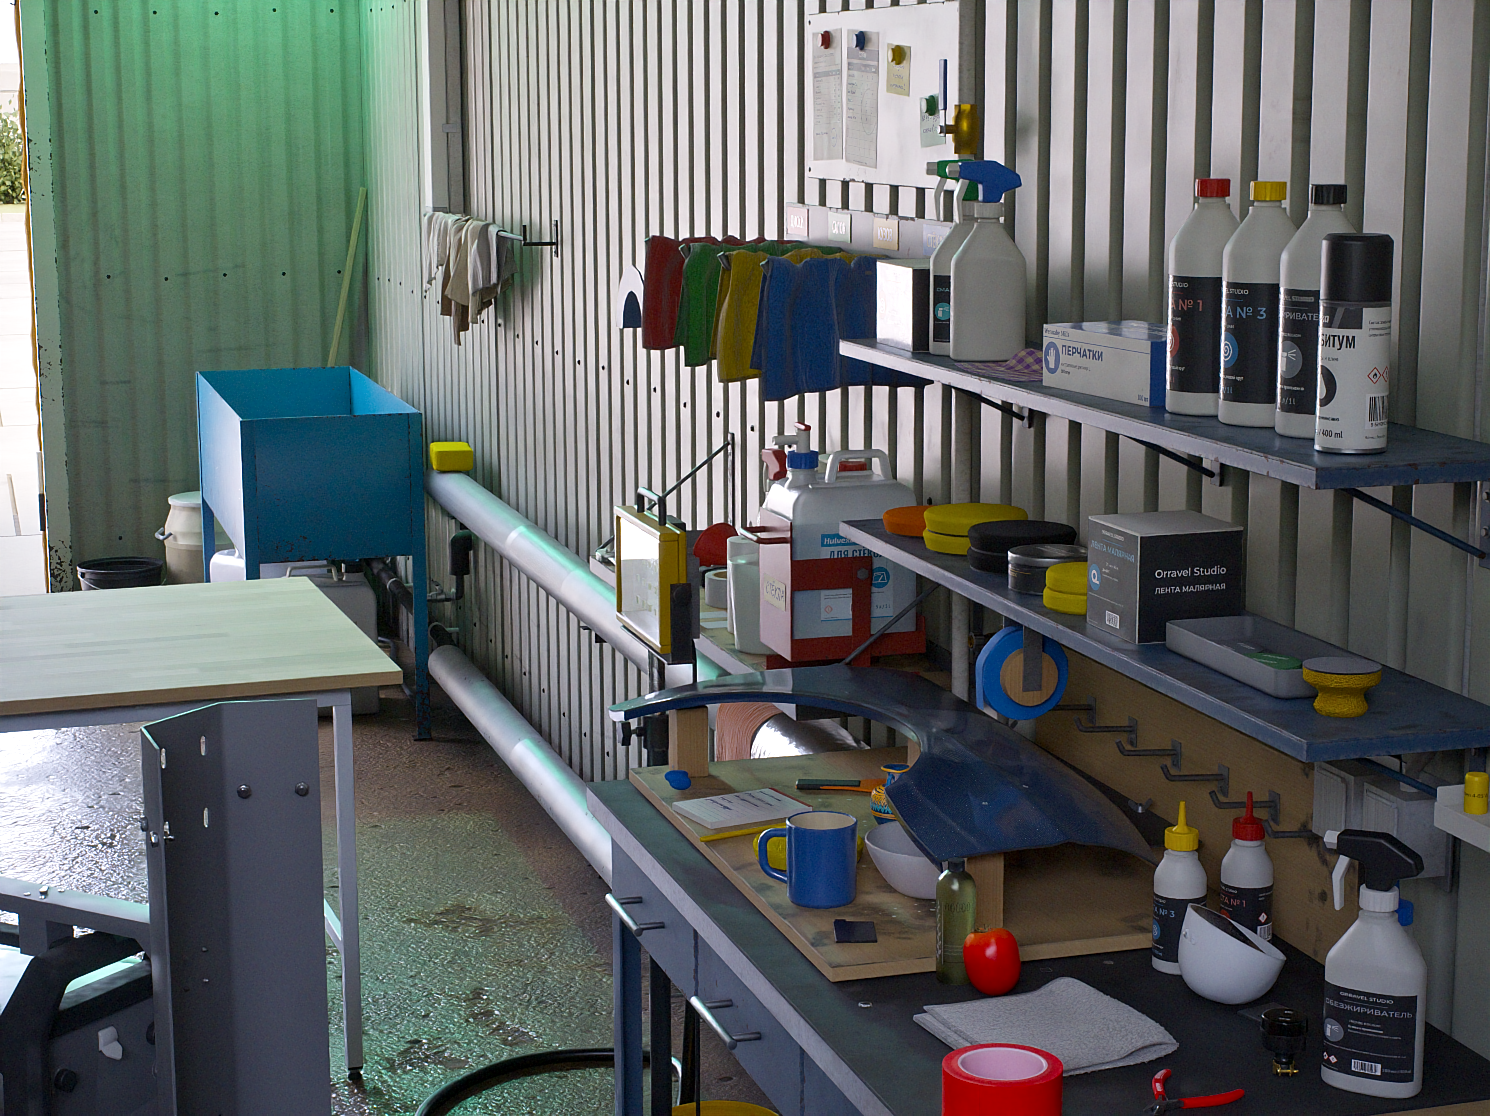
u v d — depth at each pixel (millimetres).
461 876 6161
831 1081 2644
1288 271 2471
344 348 9175
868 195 4105
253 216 9005
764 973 2777
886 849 3029
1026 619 2948
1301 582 2826
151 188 8897
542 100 6293
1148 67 3114
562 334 6238
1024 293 3219
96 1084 3041
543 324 6451
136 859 6309
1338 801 2662
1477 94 2452
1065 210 3371
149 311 8963
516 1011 5250
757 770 3525
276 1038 3043
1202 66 2988
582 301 6008
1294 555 2860
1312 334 2460
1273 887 2887
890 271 3406
